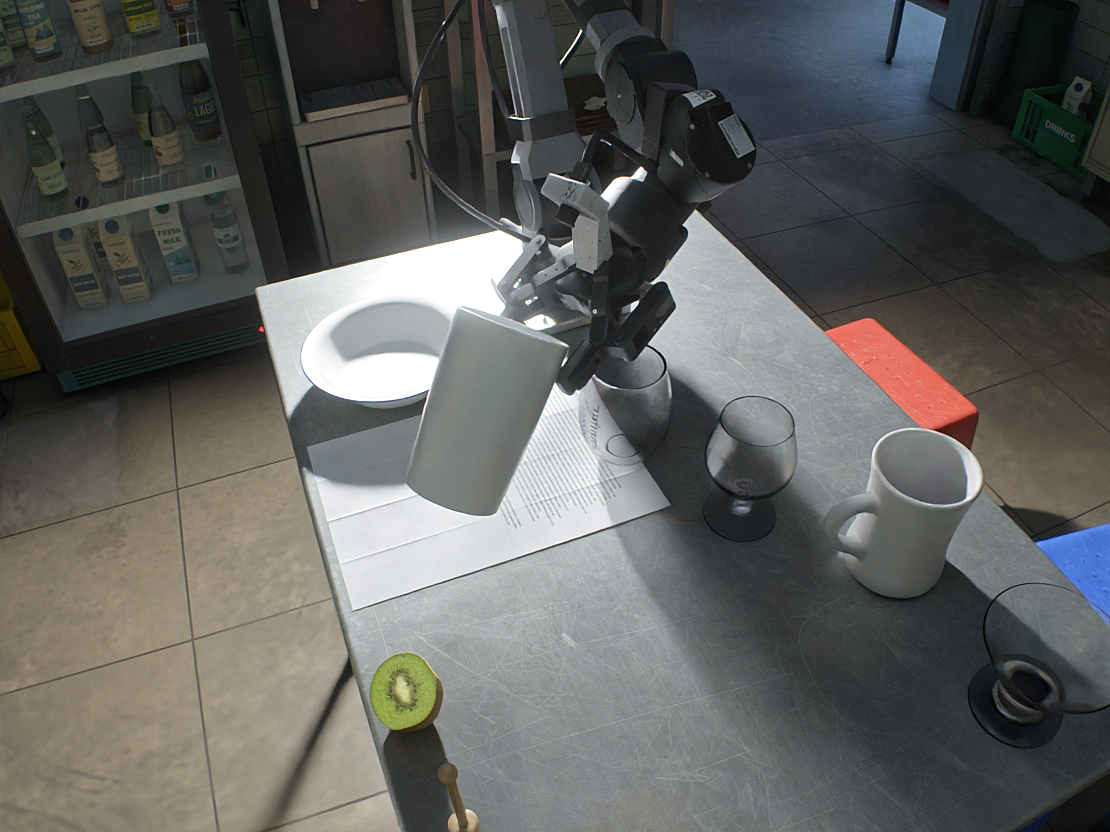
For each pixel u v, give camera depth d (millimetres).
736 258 1096
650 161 674
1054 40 2848
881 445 677
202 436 1906
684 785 597
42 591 1586
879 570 697
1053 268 2383
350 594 721
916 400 1285
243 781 1317
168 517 1729
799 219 2573
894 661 667
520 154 903
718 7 4123
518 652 680
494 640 688
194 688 1439
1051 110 2812
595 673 666
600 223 623
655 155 650
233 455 1860
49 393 2025
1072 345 2116
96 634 1517
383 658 676
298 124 1980
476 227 2552
